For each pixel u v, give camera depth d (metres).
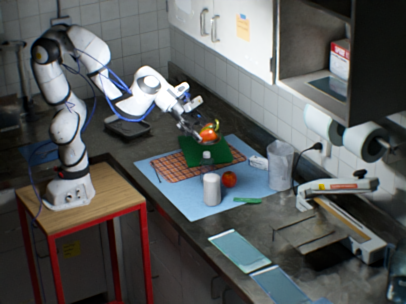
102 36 3.849
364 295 2.490
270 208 2.982
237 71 3.495
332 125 2.658
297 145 3.199
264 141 3.390
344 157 2.916
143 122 3.623
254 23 2.615
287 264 2.659
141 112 2.762
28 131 3.626
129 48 3.959
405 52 2.317
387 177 2.705
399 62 2.321
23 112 3.767
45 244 3.493
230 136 3.528
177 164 3.300
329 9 2.282
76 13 3.722
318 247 2.623
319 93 2.512
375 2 2.167
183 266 3.055
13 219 3.349
